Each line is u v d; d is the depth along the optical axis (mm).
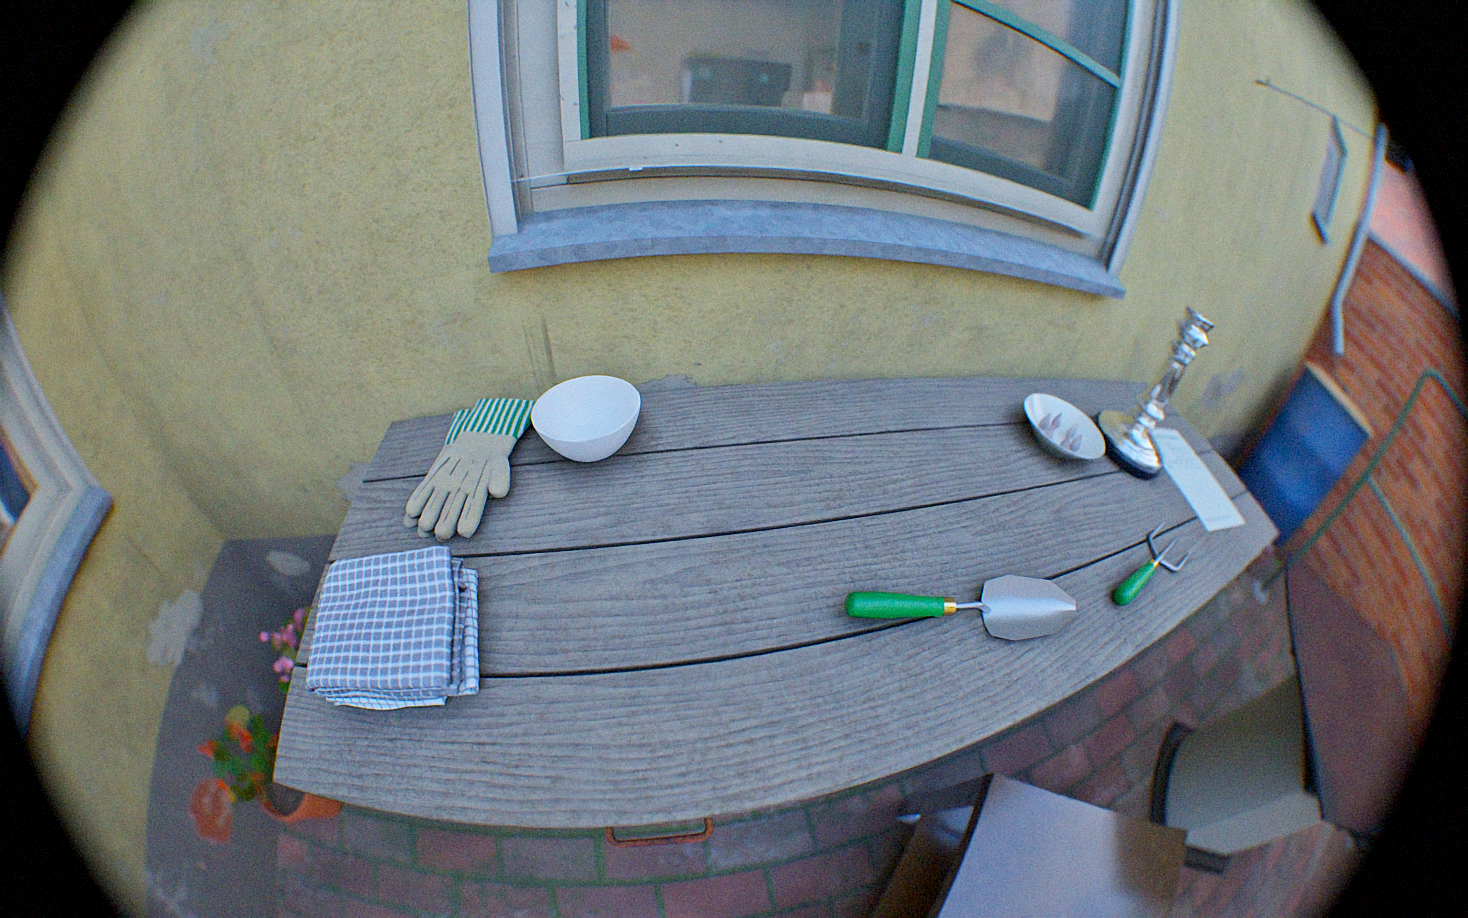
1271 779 335
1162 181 503
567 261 518
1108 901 339
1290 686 433
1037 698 347
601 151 478
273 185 328
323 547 838
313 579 918
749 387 702
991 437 644
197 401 482
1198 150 431
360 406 619
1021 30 364
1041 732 977
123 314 283
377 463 551
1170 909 261
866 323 700
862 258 616
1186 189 507
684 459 579
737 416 648
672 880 753
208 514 668
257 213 342
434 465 548
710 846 821
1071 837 460
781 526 512
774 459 586
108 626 270
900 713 351
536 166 485
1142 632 384
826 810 887
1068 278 634
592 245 510
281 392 548
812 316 678
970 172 550
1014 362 810
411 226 453
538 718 337
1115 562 465
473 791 279
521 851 759
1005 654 387
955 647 397
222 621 669
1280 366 1064
